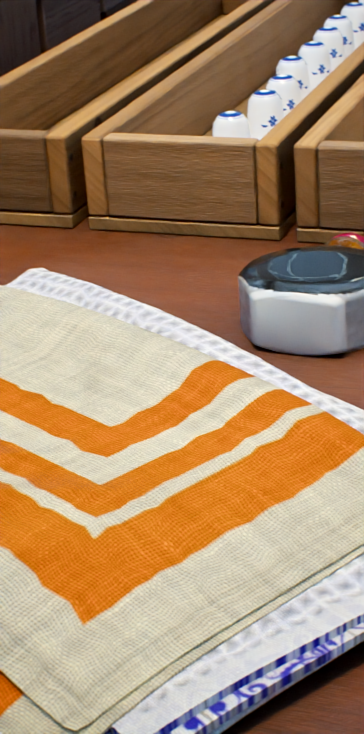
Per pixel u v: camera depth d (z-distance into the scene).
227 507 0.355
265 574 0.340
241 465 0.368
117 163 0.598
